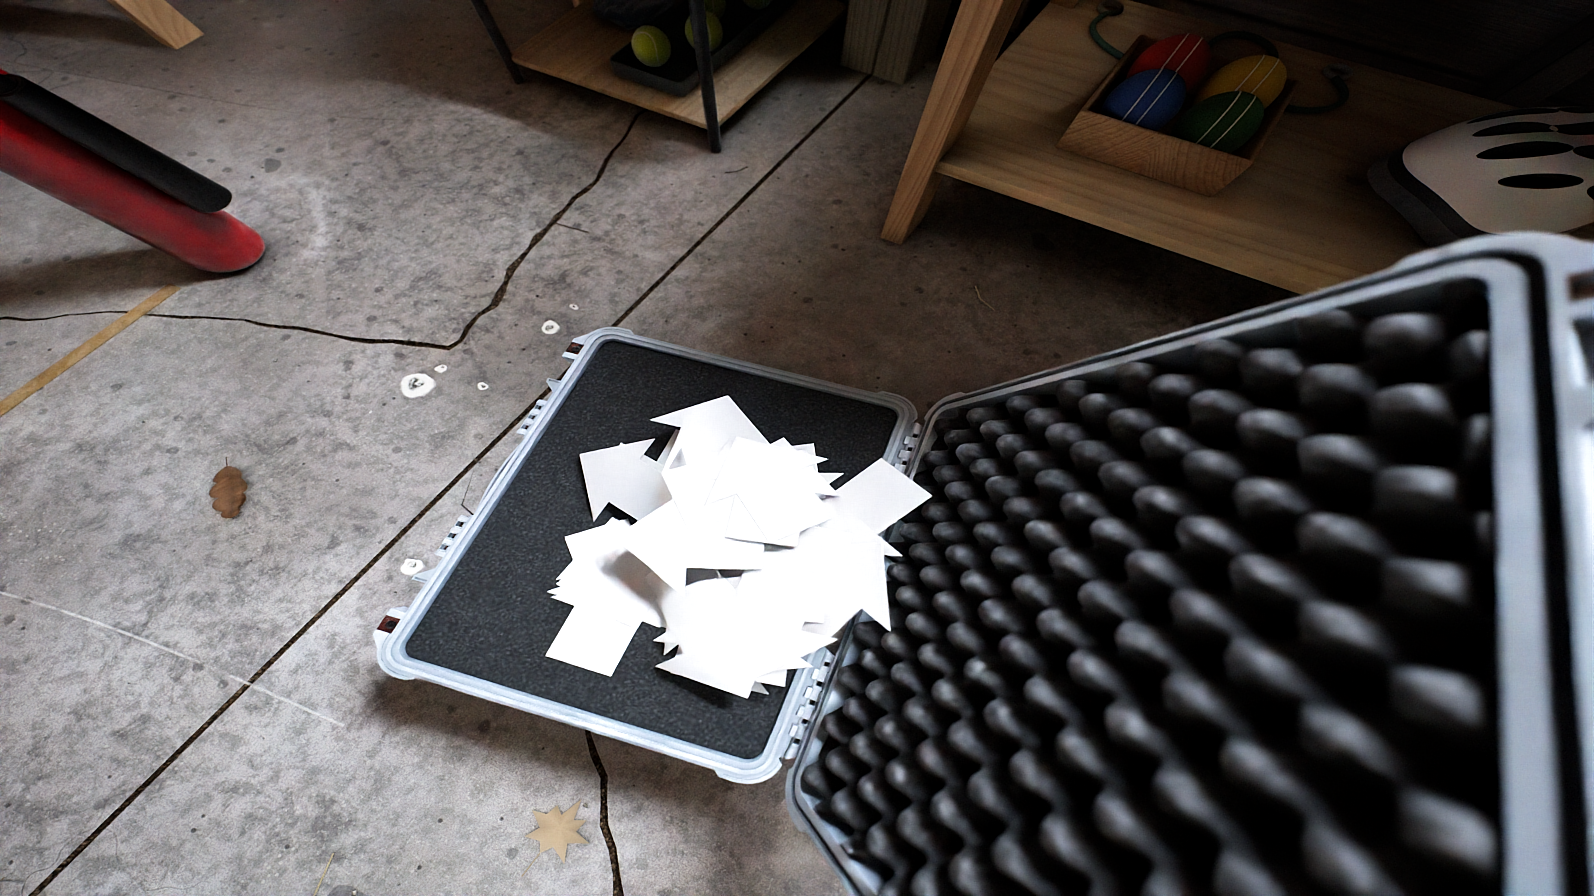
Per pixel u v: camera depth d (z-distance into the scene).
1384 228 0.654
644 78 0.888
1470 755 0.174
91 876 0.555
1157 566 0.270
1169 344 0.337
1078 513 0.332
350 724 0.607
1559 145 0.546
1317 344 0.269
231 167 0.897
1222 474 0.270
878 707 0.417
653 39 0.858
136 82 0.965
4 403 0.740
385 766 0.593
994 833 0.294
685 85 0.878
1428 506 0.198
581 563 0.522
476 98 0.960
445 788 0.586
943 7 0.908
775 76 0.989
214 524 0.685
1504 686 0.161
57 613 0.645
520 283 0.821
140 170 0.630
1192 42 0.628
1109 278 0.837
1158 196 0.668
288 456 0.719
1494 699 0.165
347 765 0.593
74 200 0.639
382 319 0.796
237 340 0.780
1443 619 0.187
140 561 0.668
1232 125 0.603
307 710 0.612
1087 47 0.765
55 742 0.598
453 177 0.895
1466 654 0.186
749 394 0.594
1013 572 0.362
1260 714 0.222
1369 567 0.211
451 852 0.566
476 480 0.710
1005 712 0.300
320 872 0.559
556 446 0.570
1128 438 0.340
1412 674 0.176
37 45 0.996
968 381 0.770
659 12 0.943
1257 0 0.821
